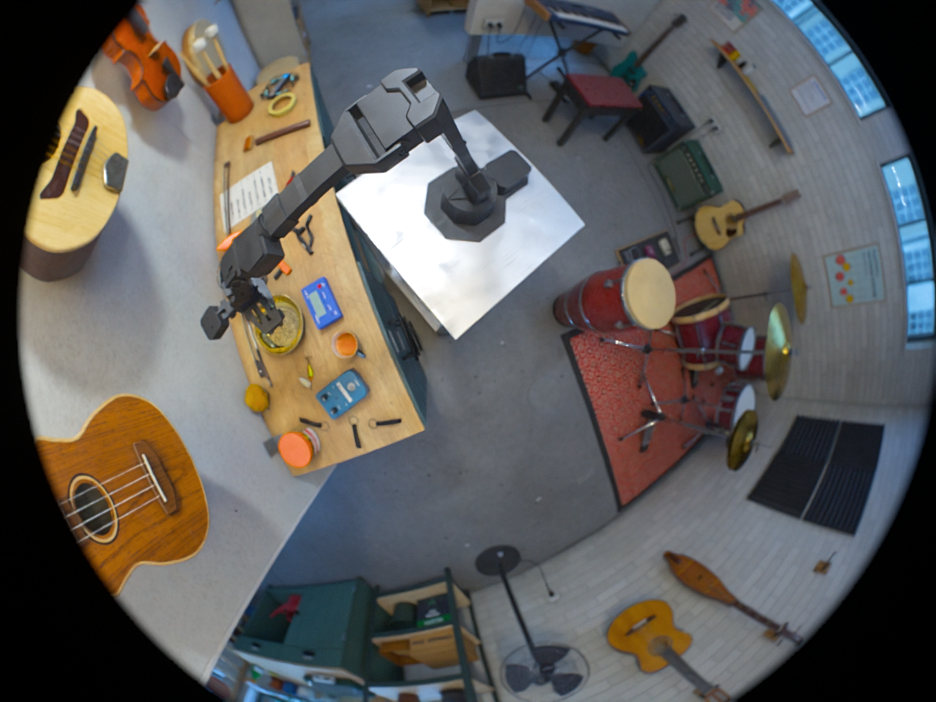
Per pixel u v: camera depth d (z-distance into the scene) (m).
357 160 0.252
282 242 0.606
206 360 0.423
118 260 0.190
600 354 1.686
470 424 1.508
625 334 1.735
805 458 0.832
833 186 0.637
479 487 1.484
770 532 0.649
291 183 0.268
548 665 0.507
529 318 1.619
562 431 1.606
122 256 0.201
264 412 0.563
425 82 0.244
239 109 0.535
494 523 1.479
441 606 1.108
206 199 0.524
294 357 0.594
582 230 1.738
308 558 1.206
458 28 1.742
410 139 0.255
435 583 1.245
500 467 1.518
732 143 1.355
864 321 0.598
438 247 0.644
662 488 1.674
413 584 1.328
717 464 1.515
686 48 1.159
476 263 0.658
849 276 0.706
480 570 1.409
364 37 1.566
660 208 1.918
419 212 0.642
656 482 1.730
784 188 1.086
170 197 0.353
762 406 1.671
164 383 0.273
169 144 0.317
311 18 1.473
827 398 0.994
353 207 0.613
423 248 0.638
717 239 1.702
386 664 0.675
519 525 1.506
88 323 0.109
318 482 0.667
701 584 0.656
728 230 1.581
